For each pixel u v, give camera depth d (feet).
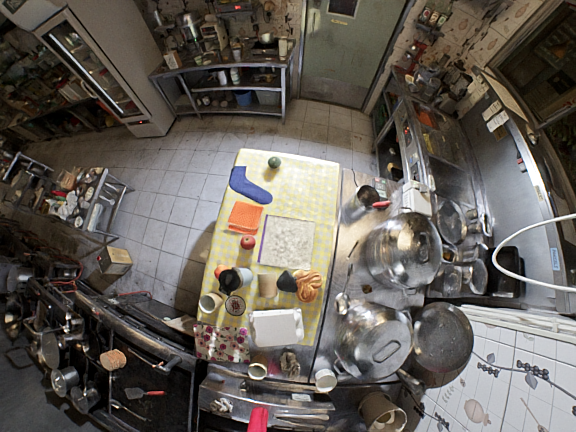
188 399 2.045
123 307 3.108
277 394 1.962
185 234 5.767
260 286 2.338
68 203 3.532
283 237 2.709
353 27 3.658
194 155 6.602
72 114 7.661
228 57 4.284
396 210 2.848
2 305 2.308
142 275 5.352
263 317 2.109
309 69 5.817
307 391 2.110
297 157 3.069
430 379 1.662
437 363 1.600
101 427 1.517
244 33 4.329
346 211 2.762
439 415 1.207
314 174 2.999
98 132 7.467
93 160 6.893
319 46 4.685
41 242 5.014
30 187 5.574
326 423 1.581
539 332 0.642
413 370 2.088
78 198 4.123
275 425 1.592
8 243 3.546
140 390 1.983
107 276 5.261
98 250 5.539
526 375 0.608
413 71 4.329
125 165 6.638
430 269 1.854
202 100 6.696
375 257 2.296
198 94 6.852
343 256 2.656
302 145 6.661
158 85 4.884
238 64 4.172
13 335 1.784
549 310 1.148
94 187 4.156
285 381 2.269
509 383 0.707
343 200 2.886
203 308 2.182
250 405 1.683
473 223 2.531
